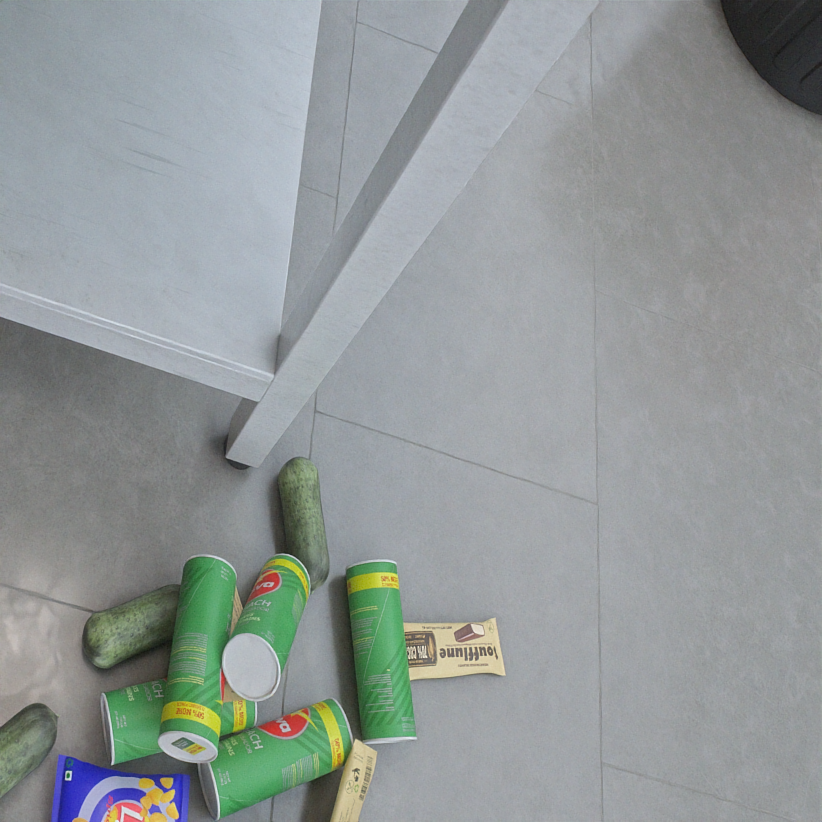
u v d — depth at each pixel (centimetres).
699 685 110.2
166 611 94.2
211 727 83.0
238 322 85.7
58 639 96.0
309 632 102.0
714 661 111.7
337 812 90.4
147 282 85.1
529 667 106.3
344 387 113.3
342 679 101.1
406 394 114.8
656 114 140.6
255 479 106.7
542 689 105.7
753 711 110.5
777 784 108.1
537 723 104.2
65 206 85.9
